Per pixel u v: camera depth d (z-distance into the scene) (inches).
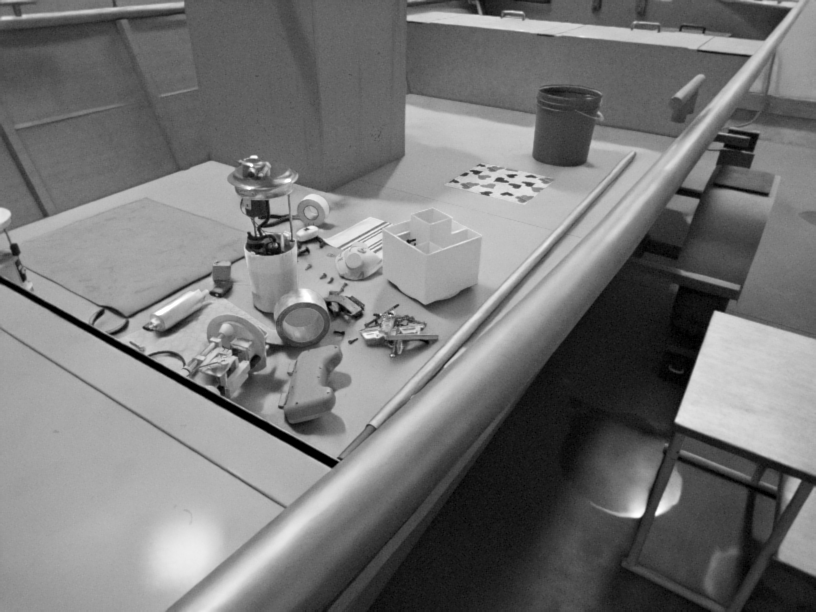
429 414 10.52
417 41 111.49
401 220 64.87
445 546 60.41
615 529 62.48
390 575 40.18
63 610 11.88
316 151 69.27
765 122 186.10
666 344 91.42
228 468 15.14
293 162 72.21
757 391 50.71
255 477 14.90
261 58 67.44
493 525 62.68
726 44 91.61
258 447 15.78
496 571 58.11
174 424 16.46
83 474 14.88
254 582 7.61
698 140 26.99
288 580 7.79
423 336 44.53
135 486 14.59
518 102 105.96
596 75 96.51
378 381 41.35
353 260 52.90
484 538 61.30
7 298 21.94
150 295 49.51
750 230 75.47
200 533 13.48
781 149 179.94
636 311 99.44
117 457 15.39
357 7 65.70
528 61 101.62
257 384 40.85
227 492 14.49
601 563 59.03
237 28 67.39
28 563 12.75
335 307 48.42
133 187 72.44
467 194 71.78
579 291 14.96
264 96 69.89
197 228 61.91
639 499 65.90
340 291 51.28
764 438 45.88
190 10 70.21
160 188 71.84
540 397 80.35
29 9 128.73
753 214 76.08
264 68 67.88
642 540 55.46
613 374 84.87
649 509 53.24
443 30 107.62
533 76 102.32
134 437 16.01
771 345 56.57
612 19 129.88
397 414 10.77
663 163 23.59
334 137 69.33
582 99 75.66
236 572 7.72
